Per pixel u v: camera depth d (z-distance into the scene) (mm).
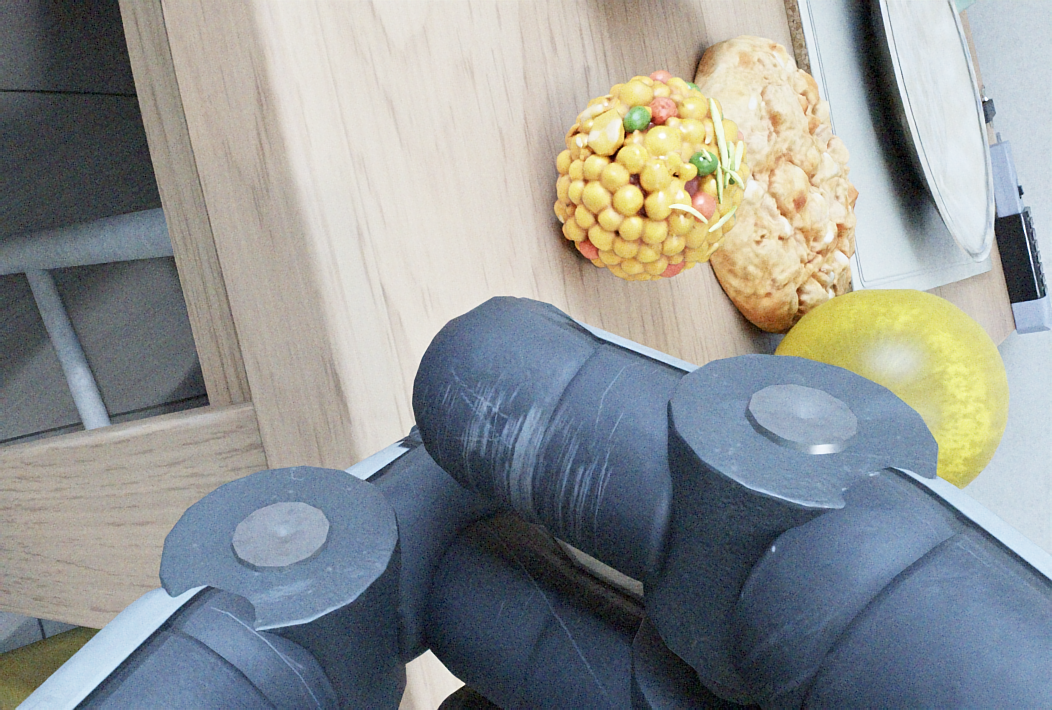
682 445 50
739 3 288
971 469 219
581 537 57
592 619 68
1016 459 739
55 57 847
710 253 179
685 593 54
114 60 898
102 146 877
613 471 54
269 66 135
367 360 139
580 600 70
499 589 72
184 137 220
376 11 152
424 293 152
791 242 240
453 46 168
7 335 780
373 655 72
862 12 386
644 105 170
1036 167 691
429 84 161
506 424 58
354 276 140
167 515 219
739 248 235
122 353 864
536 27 191
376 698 74
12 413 775
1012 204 596
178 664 59
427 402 62
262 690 62
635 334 206
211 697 59
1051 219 691
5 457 282
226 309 222
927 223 422
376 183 146
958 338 215
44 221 820
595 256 179
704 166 165
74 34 866
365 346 139
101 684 58
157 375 890
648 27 233
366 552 70
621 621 68
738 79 241
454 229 160
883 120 385
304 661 64
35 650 722
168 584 67
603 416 55
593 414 55
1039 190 693
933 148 439
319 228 136
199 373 927
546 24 194
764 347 264
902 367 209
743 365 57
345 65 145
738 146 174
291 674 63
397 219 149
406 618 75
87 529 250
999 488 752
